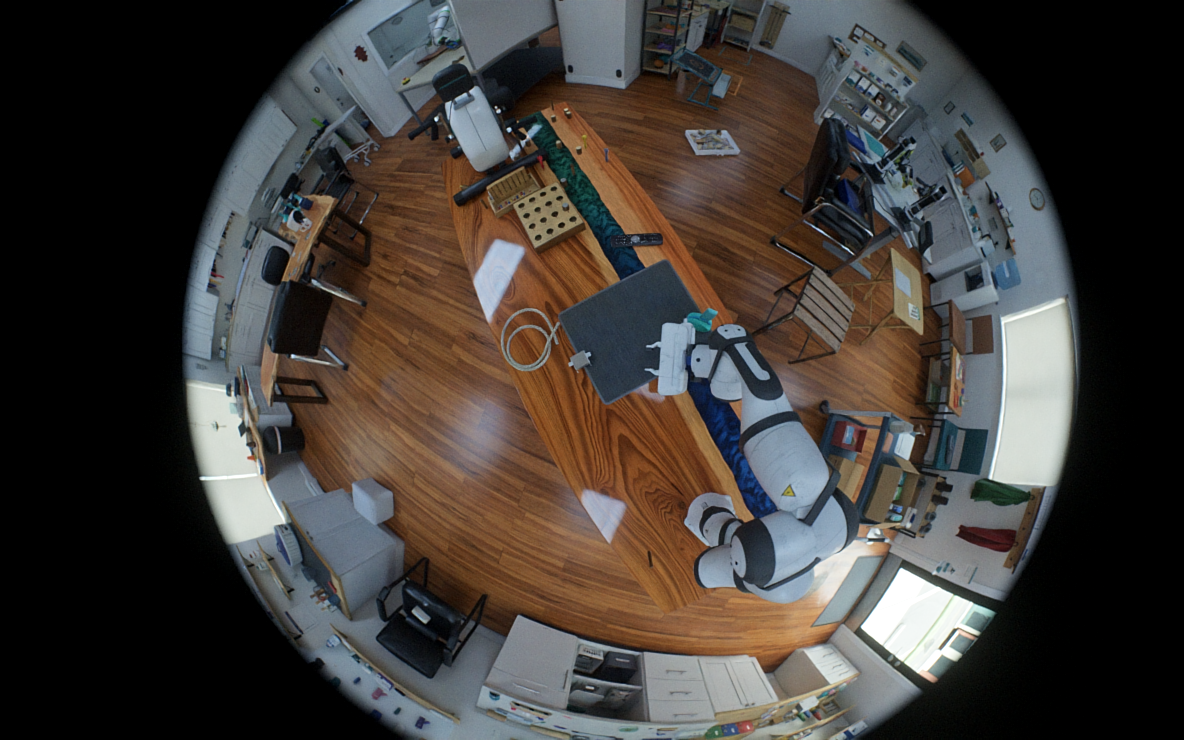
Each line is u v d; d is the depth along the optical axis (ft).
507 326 3.067
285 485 3.034
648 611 4.740
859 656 2.511
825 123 3.274
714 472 2.905
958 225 4.014
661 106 6.693
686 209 6.082
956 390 4.163
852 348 5.749
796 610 4.675
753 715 1.780
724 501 2.695
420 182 6.145
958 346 4.401
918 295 3.750
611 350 3.052
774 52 7.786
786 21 5.210
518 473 5.174
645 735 1.503
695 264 3.231
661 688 2.891
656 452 2.924
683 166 6.289
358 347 5.387
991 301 3.310
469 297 5.652
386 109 5.242
